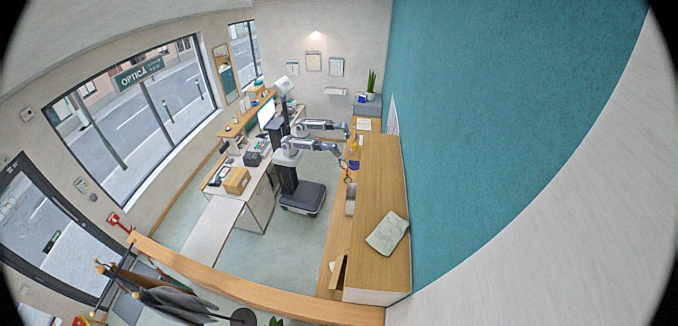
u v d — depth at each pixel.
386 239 0.779
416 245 0.709
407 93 1.192
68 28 0.319
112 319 1.233
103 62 1.249
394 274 0.685
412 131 1.007
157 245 1.130
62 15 0.202
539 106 0.205
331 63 2.887
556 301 0.126
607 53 0.083
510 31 0.249
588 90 0.119
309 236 2.470
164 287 0.720
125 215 1.819
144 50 1.759
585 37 0.106
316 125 2.030
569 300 0.110
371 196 0.967
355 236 0.809
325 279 1.285
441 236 0.512
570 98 0.147
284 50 2.849
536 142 0.213
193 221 2.515
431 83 0.732
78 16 0.292
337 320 0.910
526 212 0.221
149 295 0.582
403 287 0.645
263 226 2.388
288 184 2.475
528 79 0.224
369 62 2.809
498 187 0.300
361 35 2.542
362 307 0.964
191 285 1.844
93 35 0.697
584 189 0.127
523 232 0.219
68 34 0.375
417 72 0.959
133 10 0.655
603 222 0.096
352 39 2.604
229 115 4.089
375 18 2.339
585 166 0.128
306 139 1.812
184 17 2.208
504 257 0.247
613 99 0.087
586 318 0.080
